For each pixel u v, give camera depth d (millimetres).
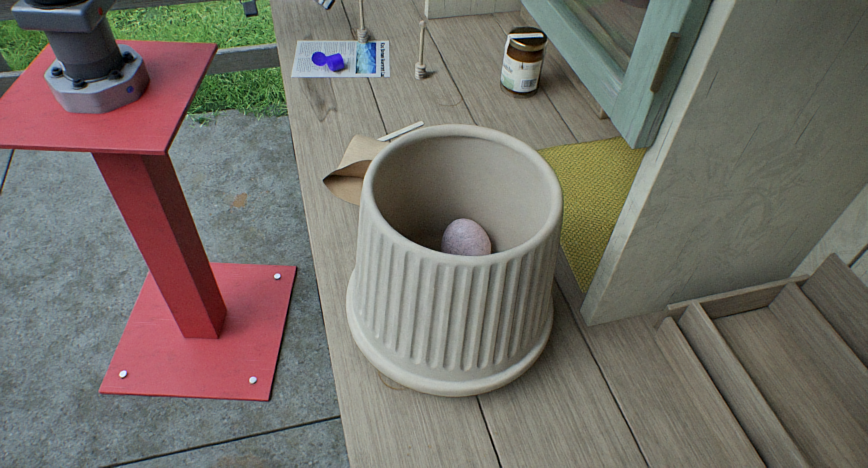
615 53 570
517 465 601
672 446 620
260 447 1450
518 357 609
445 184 672
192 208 1989
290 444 1458
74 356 1598
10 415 1479
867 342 638
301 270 1827
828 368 657
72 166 2108
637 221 575
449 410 640
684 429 633
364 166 844
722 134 509
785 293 701
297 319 1706
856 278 643
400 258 502
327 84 1043
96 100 1001
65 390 1530
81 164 2117
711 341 640
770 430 572
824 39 455
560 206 528
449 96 1031
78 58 974
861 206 649
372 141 902
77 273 1788
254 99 2359
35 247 1850
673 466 605
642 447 618
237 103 2327
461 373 588
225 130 2274
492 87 1055
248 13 1052
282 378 1578
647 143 519
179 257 1366
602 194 873
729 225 626
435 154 629
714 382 646
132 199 1224
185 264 1385
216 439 1459
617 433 628
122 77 1019
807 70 476
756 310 729
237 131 2272
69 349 1612
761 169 564
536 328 607
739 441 584
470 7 1216
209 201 2014
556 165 915
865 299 632
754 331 707
